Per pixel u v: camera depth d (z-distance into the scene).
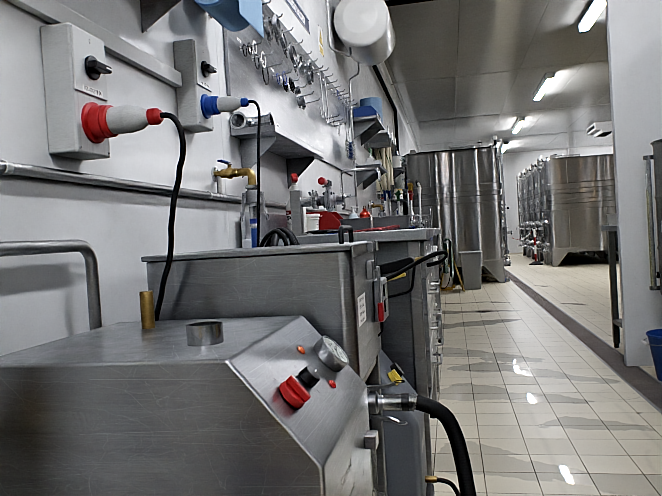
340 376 1.104
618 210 3.663
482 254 9.471
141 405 0.828
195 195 1.814
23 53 1.137
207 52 1.850
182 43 1.764
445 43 6.974
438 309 2.764
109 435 0.838
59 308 1.198
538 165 12.999
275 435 0.792
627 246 3.653
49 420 0.856
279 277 1.262
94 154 1.235
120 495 0.838
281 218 2.665
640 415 2.755
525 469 2.229
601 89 9.964
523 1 5.806
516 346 4.481
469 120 12.107
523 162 18.093
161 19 1.711
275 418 0.792
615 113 3.643
